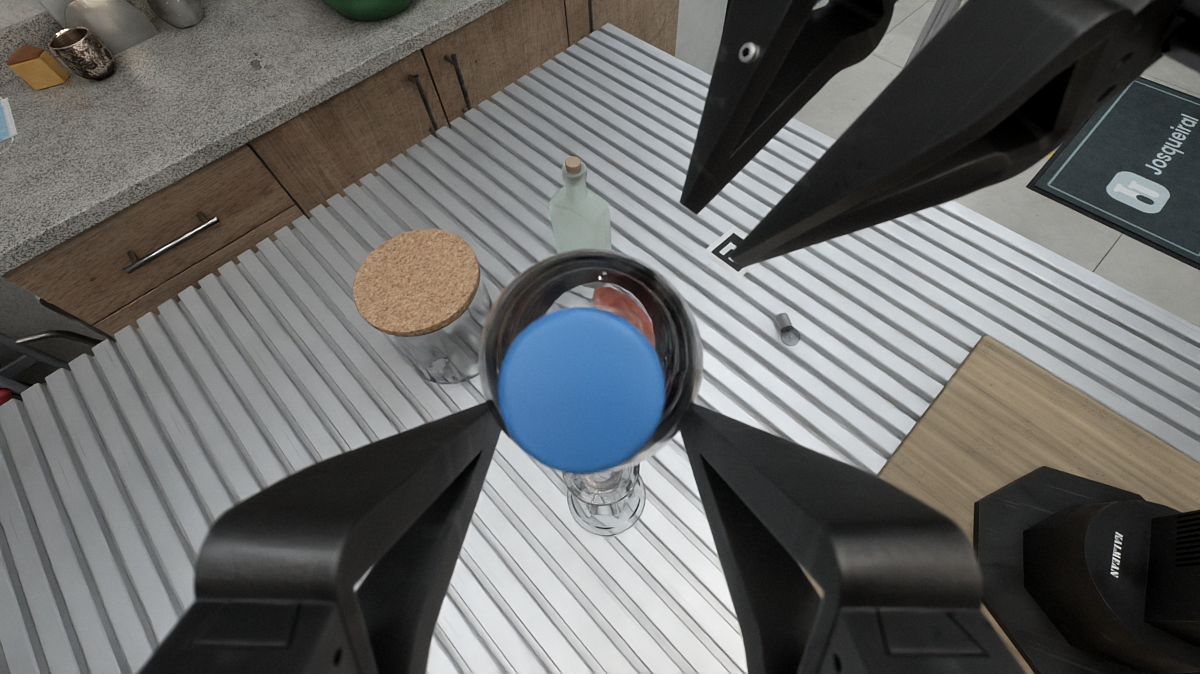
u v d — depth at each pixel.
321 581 0.067
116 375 0.667
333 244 0.771
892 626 0.065
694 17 1.694
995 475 0.528
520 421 0.078
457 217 0.767
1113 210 1.761
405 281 0.535
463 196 0.787
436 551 0.106
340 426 0.612
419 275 0.538
